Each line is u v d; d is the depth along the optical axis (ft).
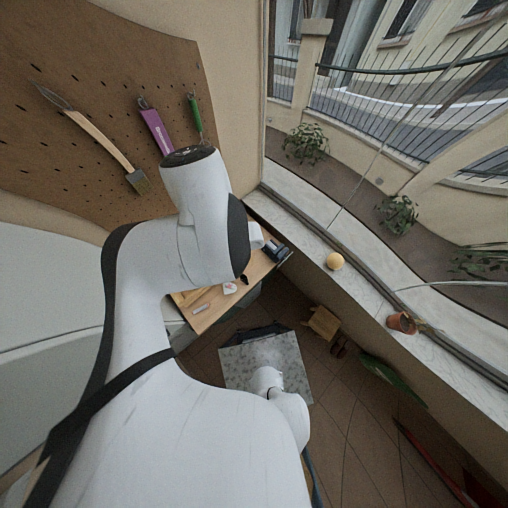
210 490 0.219
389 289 2.356
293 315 5.202
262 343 2.377
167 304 2.360
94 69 0.893
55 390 1.081
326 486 3.218
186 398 0.315
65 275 1.023
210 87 1.325
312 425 3.531
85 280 1.108
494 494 3.571
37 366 0.810
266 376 1.848
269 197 3.501
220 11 1.120
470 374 1.978
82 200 1.179
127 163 1.195
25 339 0.739
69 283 1.002
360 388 3.954
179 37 1.016
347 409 3.713
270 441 0.266
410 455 3.534
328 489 3.210
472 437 2.938
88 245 1.408
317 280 3.838
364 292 2.541
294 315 5.203
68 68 0.863
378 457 3.444
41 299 0.857
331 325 4.122
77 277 1.074
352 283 2.622
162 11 0.970
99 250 1.514
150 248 0.395
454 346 2.001
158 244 0.401
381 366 3.434
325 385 4.011
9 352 0.708
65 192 1.094
